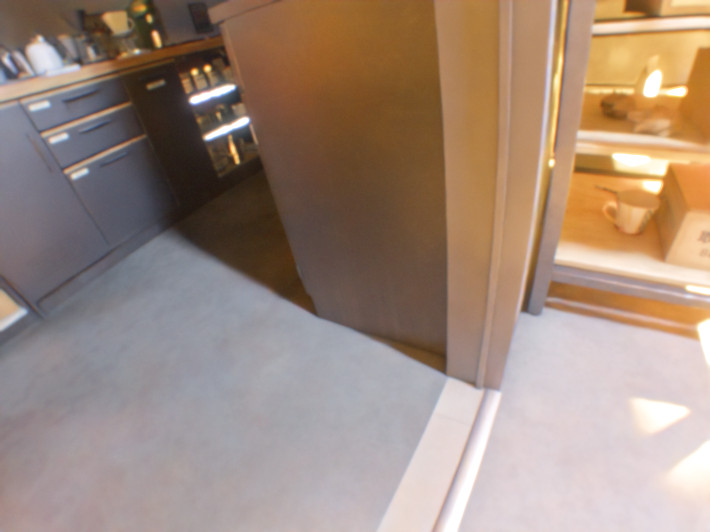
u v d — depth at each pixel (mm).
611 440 598
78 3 3459
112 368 1006
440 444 674
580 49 501
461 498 576
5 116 1055
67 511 646
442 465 637
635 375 695
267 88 620
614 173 1173
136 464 726
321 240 817
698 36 1167
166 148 1654
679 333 752
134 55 1415
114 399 900
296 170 717
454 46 378
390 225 682
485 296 596
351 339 959
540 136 393
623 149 587
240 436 761
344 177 665
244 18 545
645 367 704
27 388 983
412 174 586
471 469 616
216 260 1444
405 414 746
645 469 541
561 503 533
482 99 402
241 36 572
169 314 1191
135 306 1270
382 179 624
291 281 1229
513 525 523
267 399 838
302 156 685
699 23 425
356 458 680
